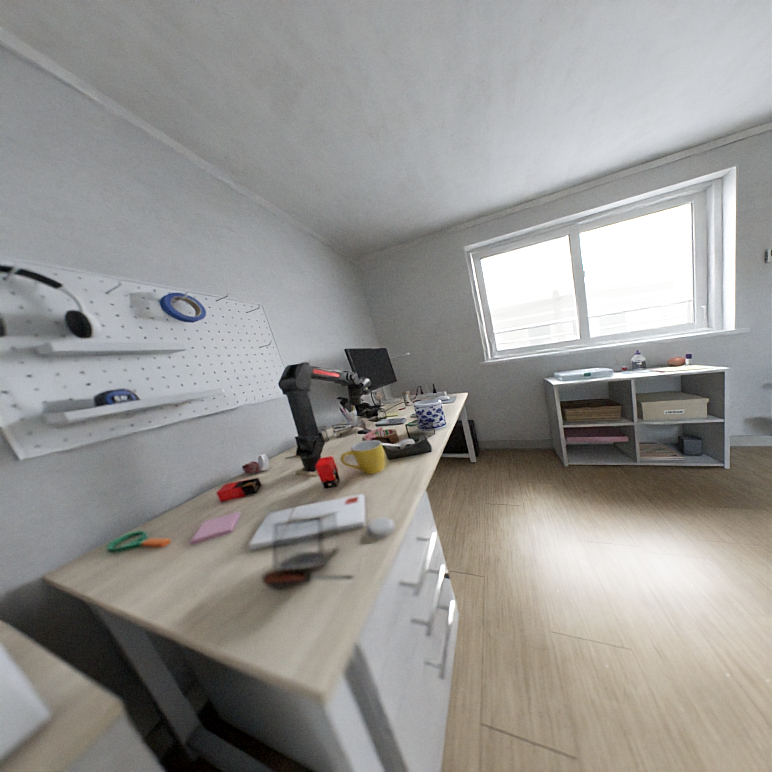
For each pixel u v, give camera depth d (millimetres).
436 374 2192
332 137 985
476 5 668
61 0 558
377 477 714
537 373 1928
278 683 277
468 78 845
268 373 1094
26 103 610
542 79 884
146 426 692
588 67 867
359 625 323
